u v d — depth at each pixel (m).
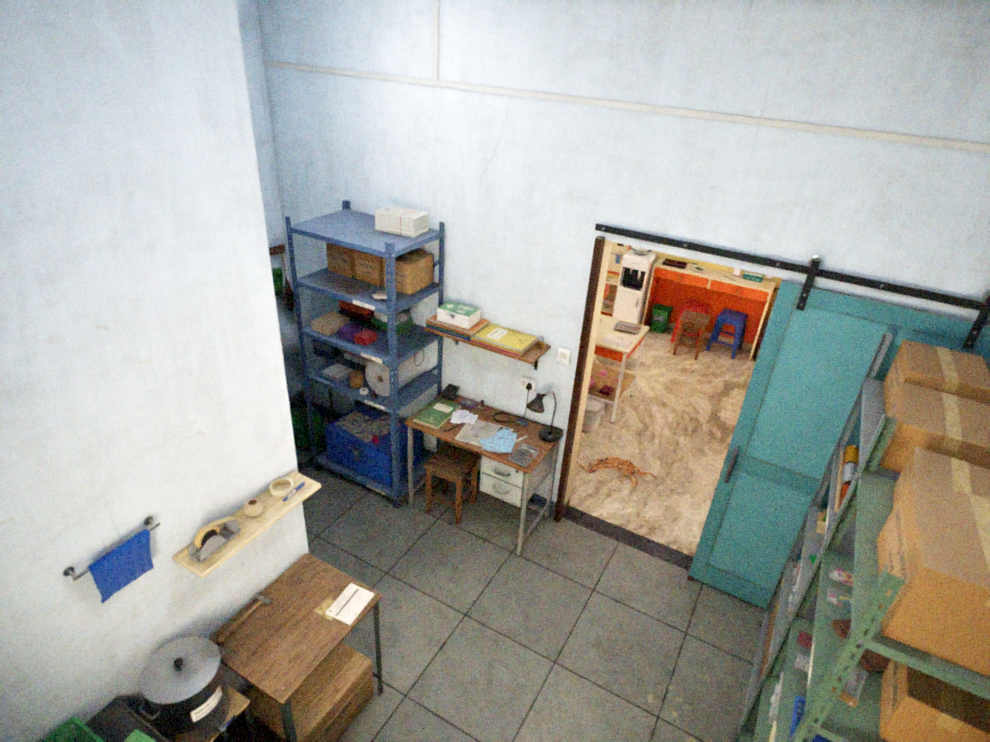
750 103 2.773
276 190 4.464
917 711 1.666
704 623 3.711
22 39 1.439
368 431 4.545
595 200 3.324
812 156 2.739
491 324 3.984
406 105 3.661
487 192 3.633
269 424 2.555
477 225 3.764
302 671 2.478
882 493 2.108
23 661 1.903
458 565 3.991
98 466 1.931
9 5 1.399
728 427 5.618
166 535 2.251
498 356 4.111
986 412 2.241
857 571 1.785
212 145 1.949
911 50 2.423
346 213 4.101
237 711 2.420
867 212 2.724
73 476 1.868
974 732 1.602
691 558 4.170
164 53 1.734
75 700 2.114
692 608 3.803
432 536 4.201
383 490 4.433
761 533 3.618
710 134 2.907
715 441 5.408
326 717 2.798
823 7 2.503
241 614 2.693
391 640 3.479
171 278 1.961
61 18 1.494
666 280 7.225
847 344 2.948
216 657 2.287
